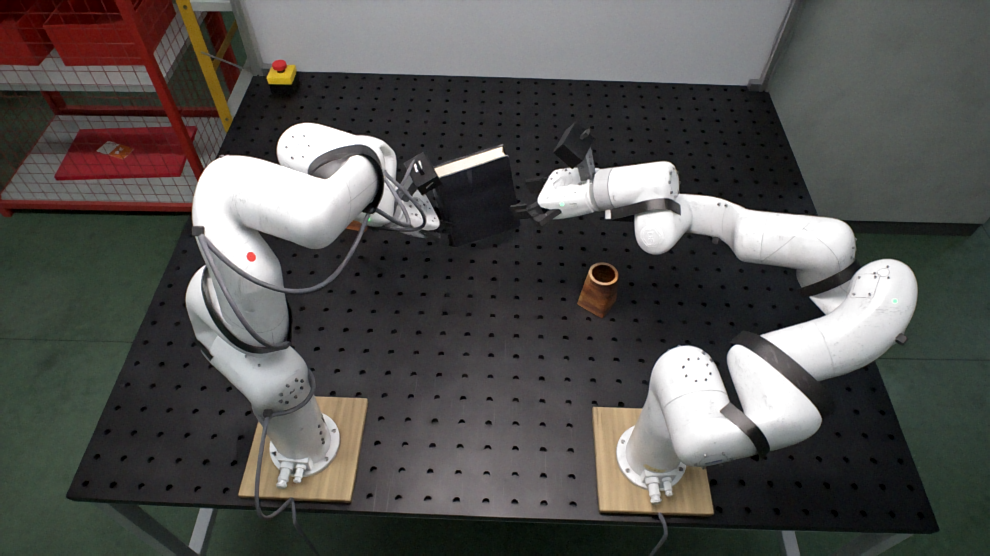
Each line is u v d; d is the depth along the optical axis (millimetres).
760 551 1782
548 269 1450
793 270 1458
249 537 1789
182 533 1793
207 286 863
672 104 1839
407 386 1261
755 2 1699
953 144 2173
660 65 1860
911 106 2056
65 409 2024
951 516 1846
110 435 1187
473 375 1278
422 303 1387
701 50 1817
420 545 1783
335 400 1222
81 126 2764
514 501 1134
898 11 1804
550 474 1153
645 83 1901
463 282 1424
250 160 768
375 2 1738
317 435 1086
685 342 1344
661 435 996
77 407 2029
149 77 2098
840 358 860
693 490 1122
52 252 2432
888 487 1143
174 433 1192
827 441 1198
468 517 1112
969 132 2132
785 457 1177
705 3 1707
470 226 1397
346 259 844
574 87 1884
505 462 1166
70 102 3015
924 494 1136
